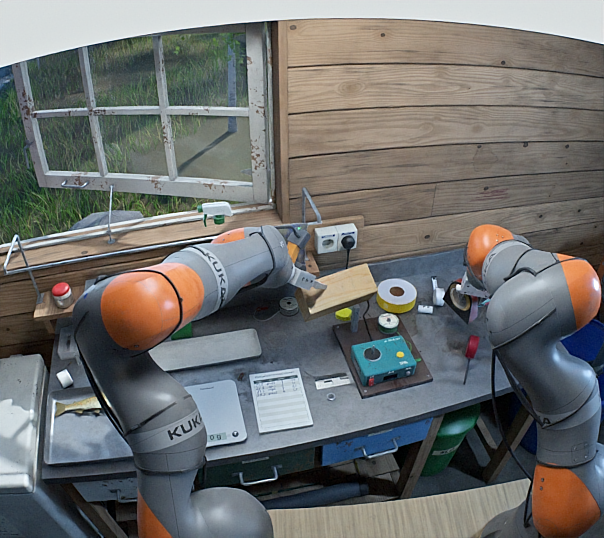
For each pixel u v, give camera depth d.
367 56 1.291
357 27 1.230
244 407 1.378
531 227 1.873
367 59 1.297
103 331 0.714
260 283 1.068
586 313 0.706
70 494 1.272
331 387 1.434
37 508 1.243
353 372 1.455
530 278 0.745
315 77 1.299
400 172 1.562
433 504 1.174
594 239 2.041
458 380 1.439
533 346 0.731
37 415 1.394
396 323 1.566
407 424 1.389
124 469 1.198
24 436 1.282
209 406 1.357
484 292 1.301
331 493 1.769
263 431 1.300
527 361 0.742
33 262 1.423
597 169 1.772
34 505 1.229
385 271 1.786
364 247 1.717
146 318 0.702
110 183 1.732
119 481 1.239
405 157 1.531
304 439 1.293
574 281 0.706
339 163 1.490
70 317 1.563
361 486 1.787
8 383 1.439
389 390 1.405
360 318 1.661
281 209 1.543
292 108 1.342
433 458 1.957
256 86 1.399
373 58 1.298
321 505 1.797
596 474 0.733
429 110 1.442
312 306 1.321
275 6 0.270
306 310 1.341
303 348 1.558
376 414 1.354
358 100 1.372
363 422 1.334
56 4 0.224
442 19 0.328
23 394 1.409
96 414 1.333
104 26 0.250
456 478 2.064
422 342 1.569
